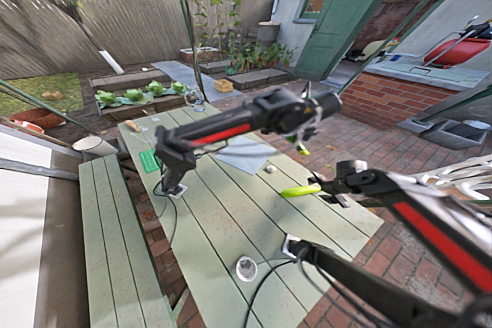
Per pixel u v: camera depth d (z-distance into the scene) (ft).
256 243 1.415
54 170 3.097
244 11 14.310
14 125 3.729
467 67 5.772
